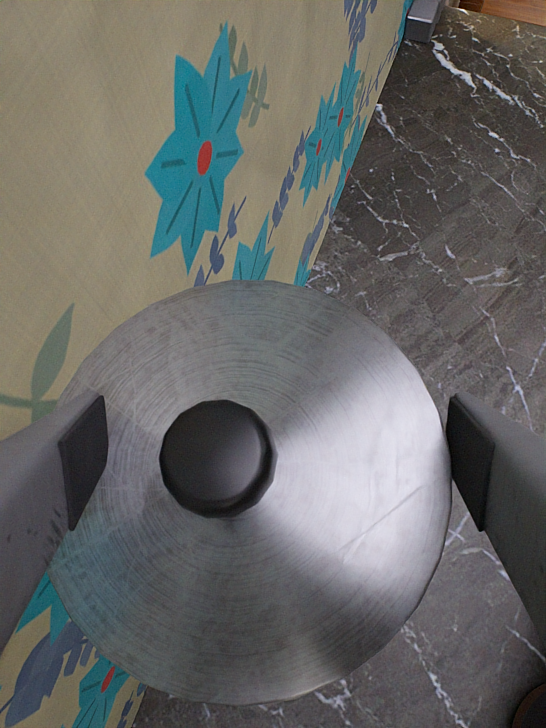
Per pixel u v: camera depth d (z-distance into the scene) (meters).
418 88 0.589
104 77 0.154
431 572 0.125
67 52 0.137
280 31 0.267
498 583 0.427
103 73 0.153
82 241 0.169
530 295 0.503
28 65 0.127
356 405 0.136
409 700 0.405
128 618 0.128
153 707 0.414
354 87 0.461
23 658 0.214
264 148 0.298
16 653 0.208
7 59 0.121
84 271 0.175
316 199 0.455
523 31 0.607
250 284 0.150
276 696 0.121
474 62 0.596
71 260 0.166
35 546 0.099
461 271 0.515
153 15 0.166
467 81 0.588
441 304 0.506
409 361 0.140
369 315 0.507
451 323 0.499
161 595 0.128
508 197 0.538
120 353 0.148
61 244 0.160
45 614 0.221
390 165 0.559
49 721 0.258
